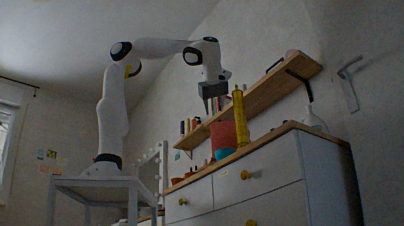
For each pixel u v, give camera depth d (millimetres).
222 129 1379
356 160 840
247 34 1920
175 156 2455
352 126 886
